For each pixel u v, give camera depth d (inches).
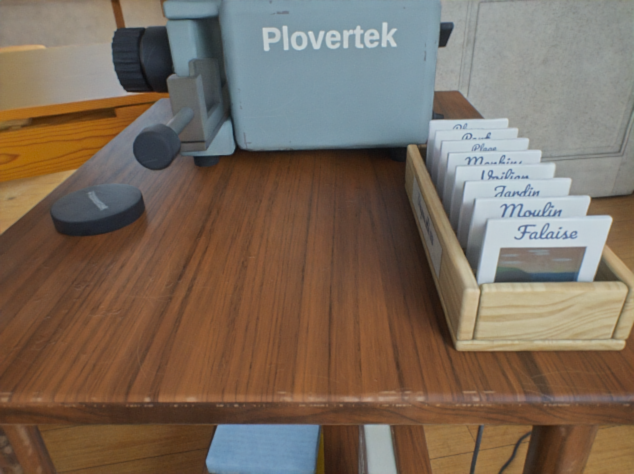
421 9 12.94
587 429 9.07
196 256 11.08
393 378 7.72
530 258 7.96
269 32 13.32
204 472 26.10
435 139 11.56
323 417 7.62
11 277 10.59
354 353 8.23
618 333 7.85
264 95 14.22
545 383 7.53
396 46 13.43
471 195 9.02
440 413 7.50
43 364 8.26
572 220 7.58
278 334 8.71
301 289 9.85
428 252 10.50
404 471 25.76
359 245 11.26
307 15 13.08
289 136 14.85
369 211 12.71
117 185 13.68
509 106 74.52
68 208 12.50
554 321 7.75
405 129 14.65
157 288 10.05
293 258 10.87
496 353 8.12
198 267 10.69
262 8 13.07
